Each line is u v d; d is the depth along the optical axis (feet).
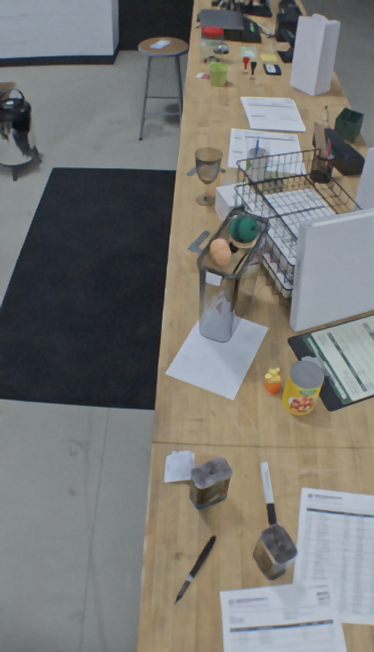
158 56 11.101
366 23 20.248
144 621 3.006
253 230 4.032
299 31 7.306
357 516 3.511
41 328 8.627
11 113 10.389
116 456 7.214
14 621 5.604
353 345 4.525
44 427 7.454
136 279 9.441
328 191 6.036
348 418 4.054
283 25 9.002
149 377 8.083
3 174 11.573
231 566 3.272
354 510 3.541
